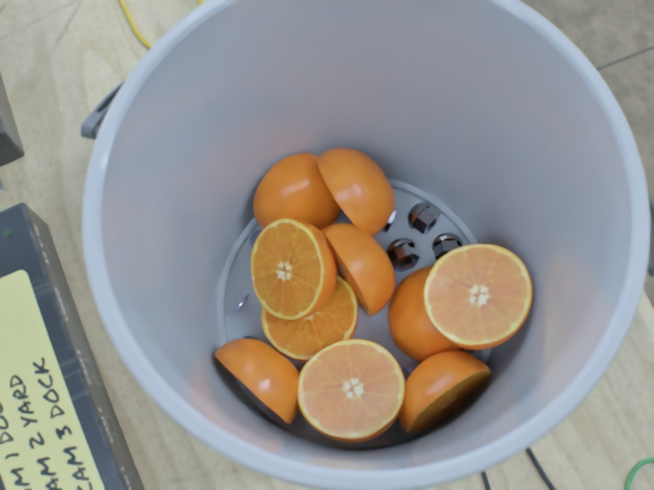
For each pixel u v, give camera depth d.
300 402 0.507
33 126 0.649
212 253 0.568
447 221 0.612
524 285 0.490
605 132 0.381
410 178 0.608
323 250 0.522
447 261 0.515
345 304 0.559
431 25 0.440
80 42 0.672
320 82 0.502
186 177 0.483
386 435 0.562
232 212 0.575
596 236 0.401
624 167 0.367
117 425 0.567
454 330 0.493
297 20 0.440
